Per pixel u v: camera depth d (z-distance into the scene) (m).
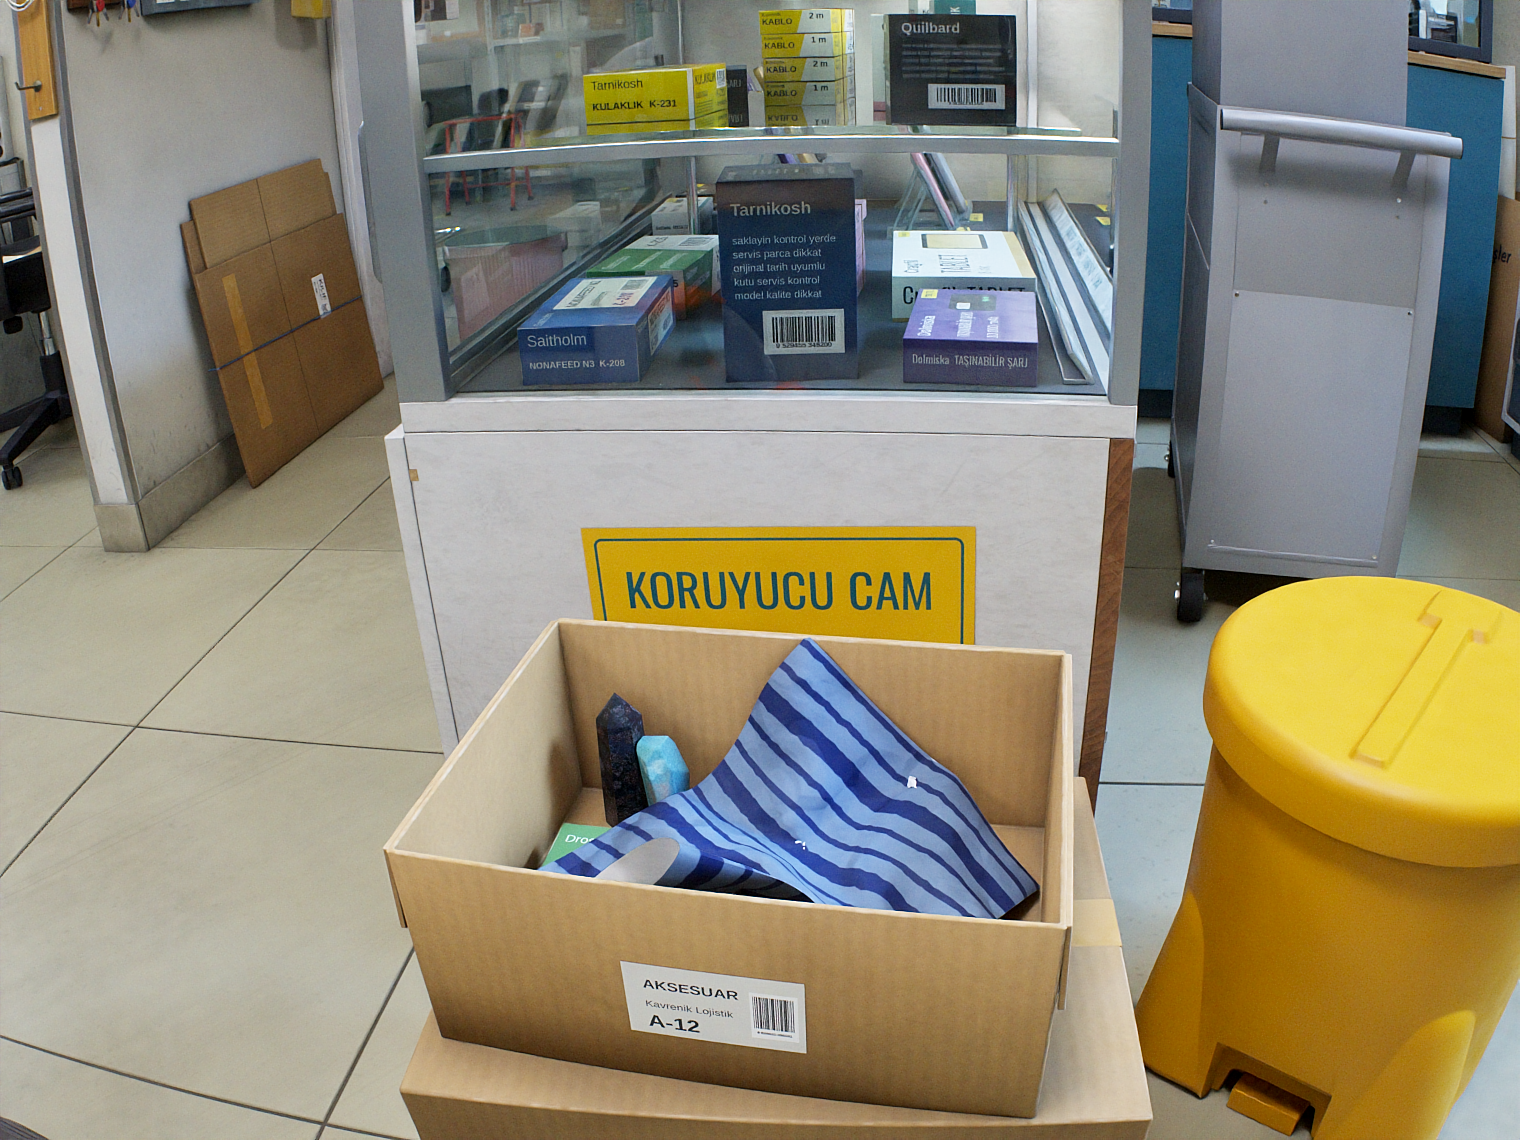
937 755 0.845
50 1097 0.964
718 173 1.712
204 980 1.133
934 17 0.757
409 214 0.827
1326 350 1.528
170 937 1.190
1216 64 1.465
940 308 0.939
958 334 0.866
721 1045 0.644
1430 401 2.389
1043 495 0.865
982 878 0.762
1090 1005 0.703
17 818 1.375
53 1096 0.966
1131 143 0.741
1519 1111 0.885
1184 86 2.179
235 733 1.562
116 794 1.432
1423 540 1.973
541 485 0.915
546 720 0.845
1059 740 0.739
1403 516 1.595
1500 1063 0.941
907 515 0.887
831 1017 0.616
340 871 1.301
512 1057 0.683
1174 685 1.590
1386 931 0.769
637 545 0.927
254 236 2.415
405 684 1.670
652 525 0.918
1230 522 1.679
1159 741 1.474
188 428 2.270
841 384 0.877
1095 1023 0.689
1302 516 1.643
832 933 0.588
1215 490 1.664
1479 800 0.697
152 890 1.261
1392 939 0.769
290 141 2.561
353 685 1.671
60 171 1.802
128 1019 1.073
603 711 0.839
